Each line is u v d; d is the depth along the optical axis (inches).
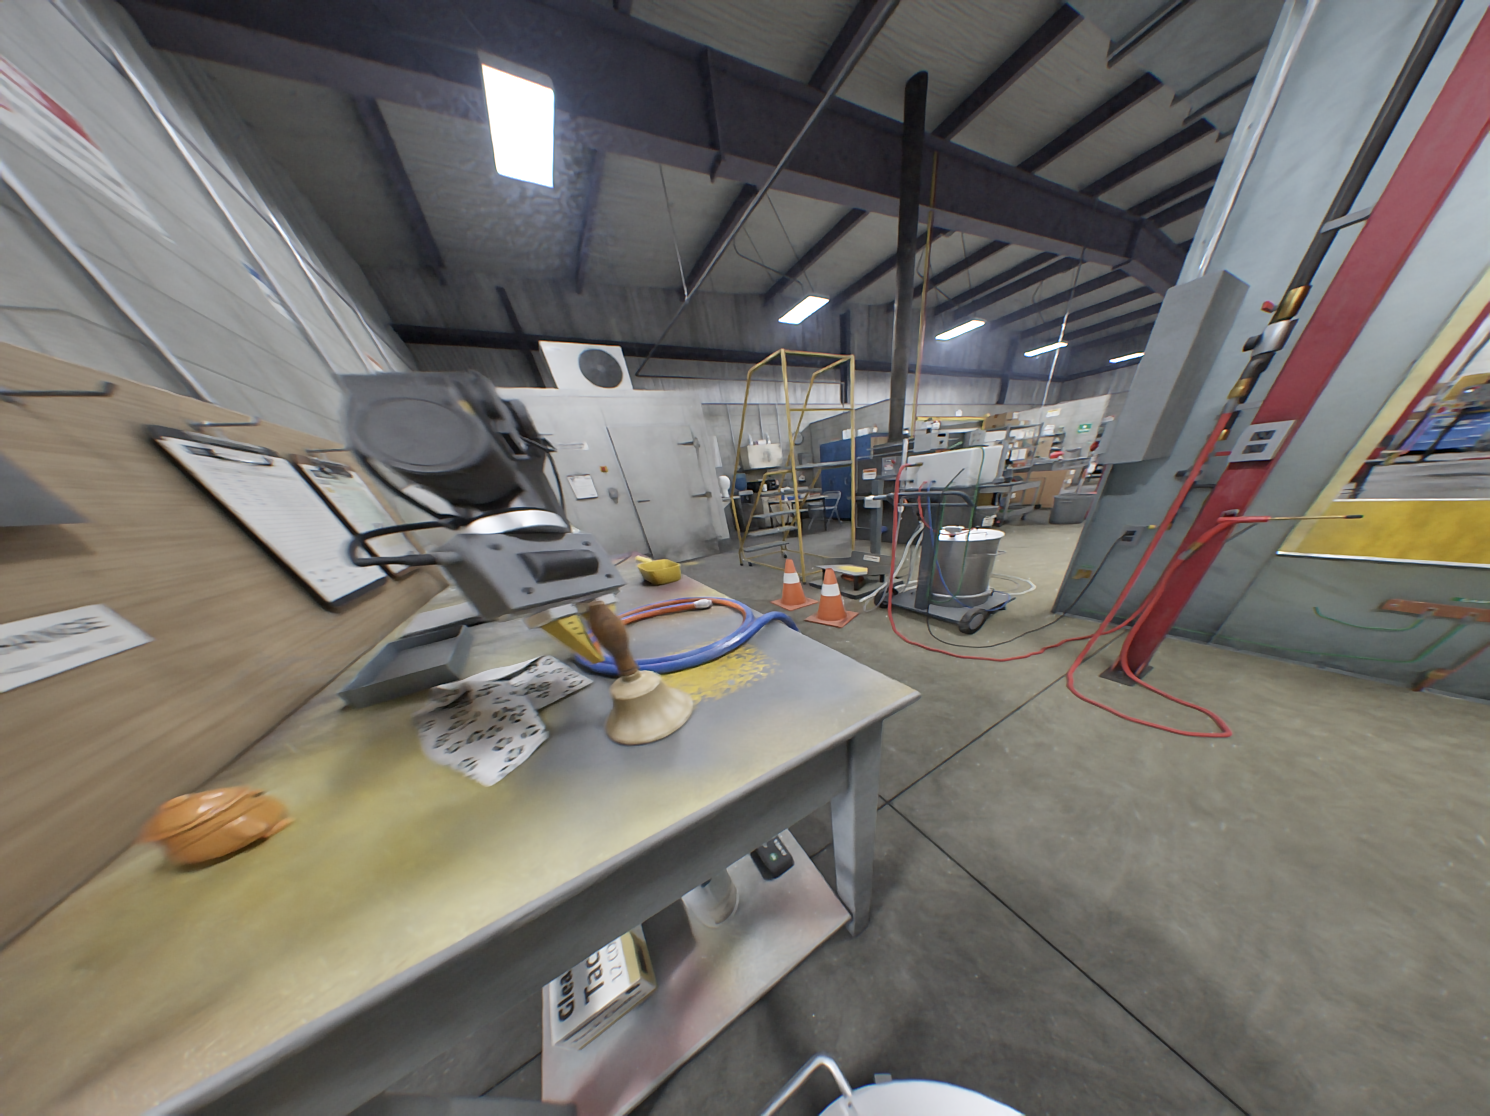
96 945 7.08
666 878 10.74
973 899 28.58
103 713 9.99
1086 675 54.76
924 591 75.06
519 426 17.48
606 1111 17.04
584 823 8.59
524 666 17.15
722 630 19.13
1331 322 30.13
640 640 19.02
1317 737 39.64
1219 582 55.74
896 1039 22.03
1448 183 24.85
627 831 8.26
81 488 12.00
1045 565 108.89
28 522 9.75
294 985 6.13
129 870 8.70
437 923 6.82
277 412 36.20
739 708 12.32
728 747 10.55
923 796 37.89
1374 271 27.94
